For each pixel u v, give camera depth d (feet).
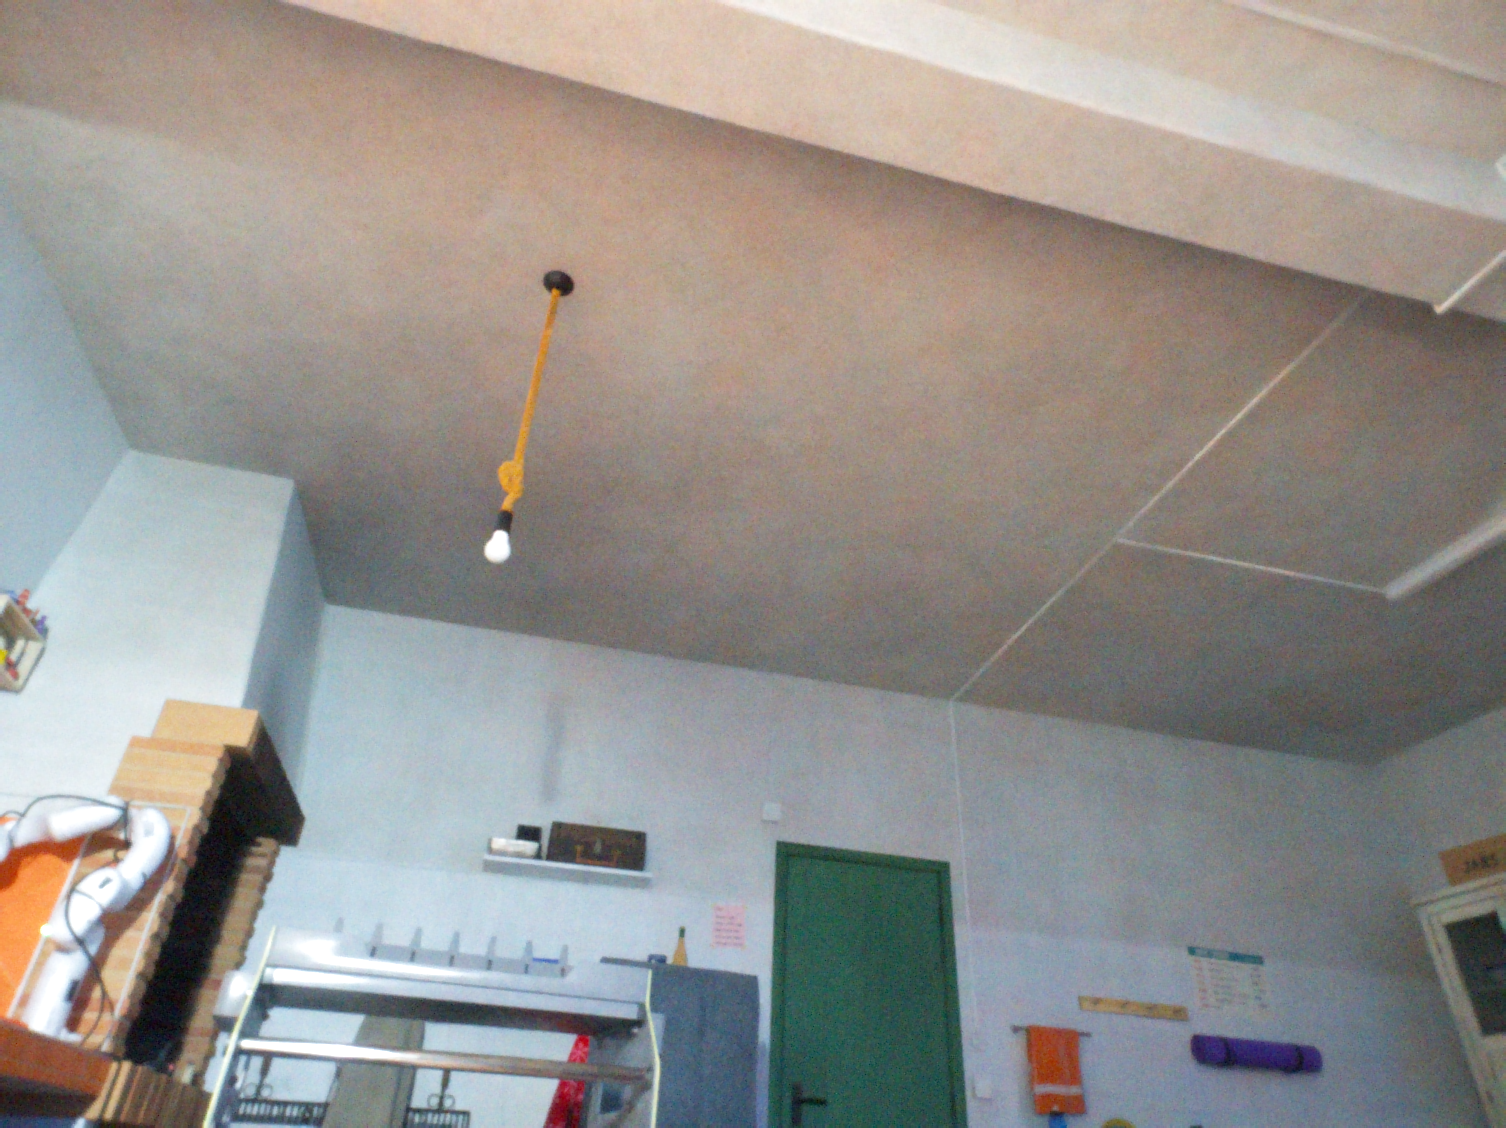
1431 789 17.142
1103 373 10.147
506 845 13.104
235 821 12.185
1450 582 13.145
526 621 15.172
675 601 14.459
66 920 8.005
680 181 8.435
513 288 9.525
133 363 10.668
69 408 10.450
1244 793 17.436
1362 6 7.023
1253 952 15.811
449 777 14.053
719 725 15.555
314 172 8.532
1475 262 7.883
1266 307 9.332
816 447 11.341
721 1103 9.713
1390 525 12.139
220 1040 11.743
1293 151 7.271
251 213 8.928
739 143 8.107
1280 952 15.934
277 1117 11.407
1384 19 7.092
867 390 10.506
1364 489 11.569
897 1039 13.698
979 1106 13.499
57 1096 8.188
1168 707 16.747
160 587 10.868
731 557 13.389
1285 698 16.258
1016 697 16.685
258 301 9.823
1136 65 7.383
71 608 10.452
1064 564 13.179
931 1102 13.383
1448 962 14.520
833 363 10.187
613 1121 5.811
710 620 14.896
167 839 8.782
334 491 12.494
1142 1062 14.401
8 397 9.367
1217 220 7.639
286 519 11.985
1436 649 14.668
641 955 13.425
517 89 7.799
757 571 13.662
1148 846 16.362
